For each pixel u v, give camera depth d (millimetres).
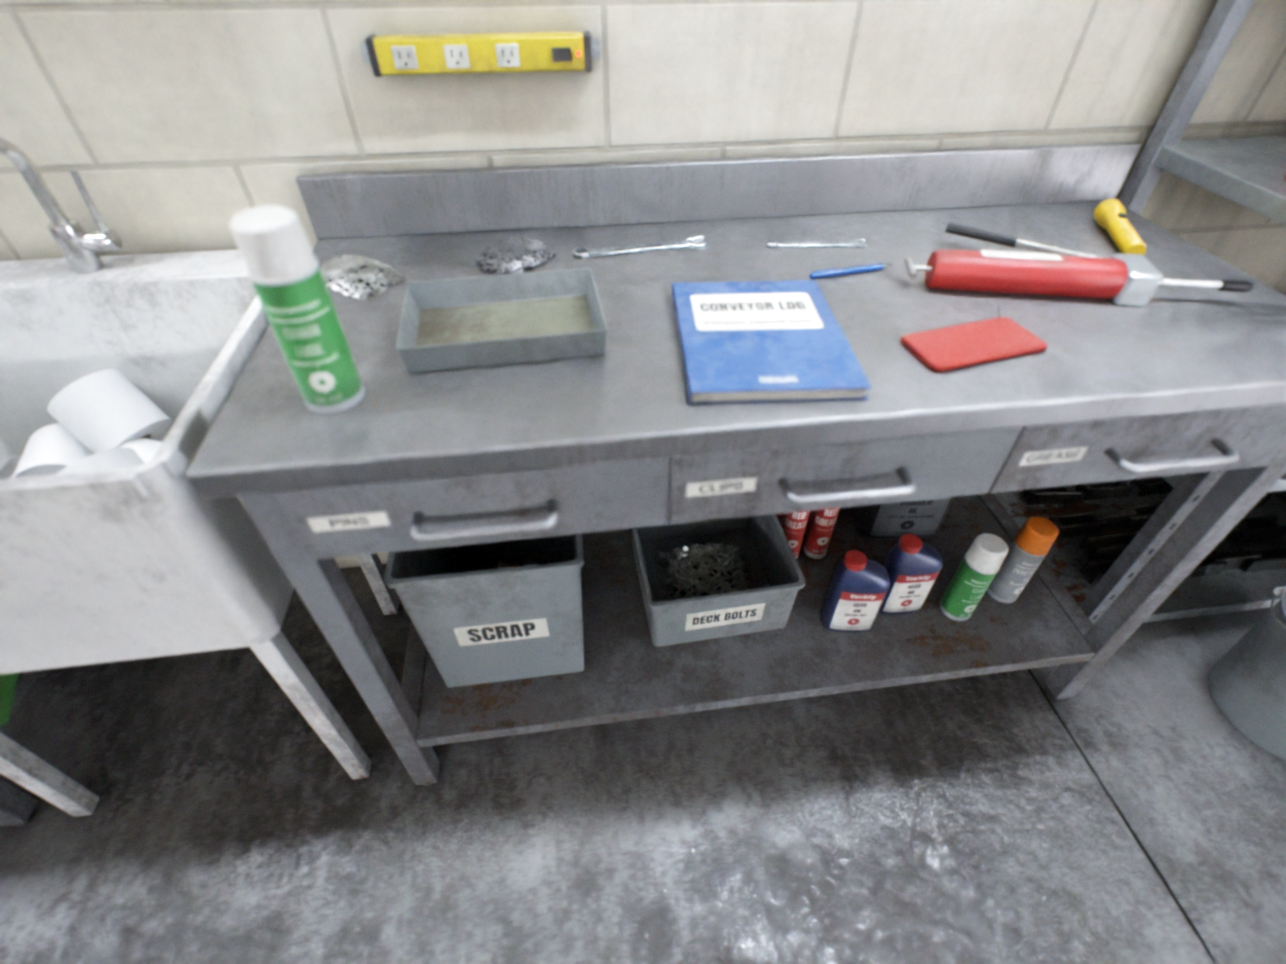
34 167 949
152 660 1517
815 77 1066
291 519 748
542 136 1070
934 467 839
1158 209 1320
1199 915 1154
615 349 847
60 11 884
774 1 986
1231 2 1032
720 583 1376
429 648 1142
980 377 803
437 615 1072
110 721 1408
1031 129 1173
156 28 909
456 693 1243
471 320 895
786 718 1419
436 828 1252
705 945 1117
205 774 1326
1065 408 778
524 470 729
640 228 1140
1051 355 841
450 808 1279
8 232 1061
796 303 903
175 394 1170
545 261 1036
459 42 938
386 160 1063
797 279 998
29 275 1038
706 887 1181
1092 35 1080
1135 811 1281
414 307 902
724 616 1278
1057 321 906
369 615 1612
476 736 1196
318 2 914
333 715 1174
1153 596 1177
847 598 1264
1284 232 1401
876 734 1394
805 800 1293
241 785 1310
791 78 1062
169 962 1097
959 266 935
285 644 1017
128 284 1026
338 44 949
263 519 755
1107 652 1313
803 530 1419
